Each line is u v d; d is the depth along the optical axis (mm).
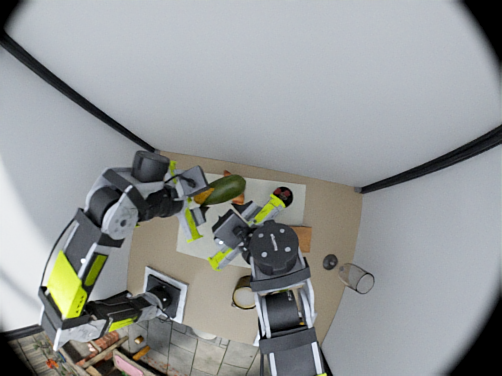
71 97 219
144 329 1155
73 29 79
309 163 413
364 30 75
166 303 426
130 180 208
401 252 241
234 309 458
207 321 454
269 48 132
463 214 98
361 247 419
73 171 287
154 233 550
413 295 155
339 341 300
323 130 252
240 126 314
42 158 189
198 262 510
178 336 1119
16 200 123
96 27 92
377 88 128
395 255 258
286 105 219
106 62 157
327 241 475
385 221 335
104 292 384
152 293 413
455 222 114
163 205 268
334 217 489
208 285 488
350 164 344
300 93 186
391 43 71
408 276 192
